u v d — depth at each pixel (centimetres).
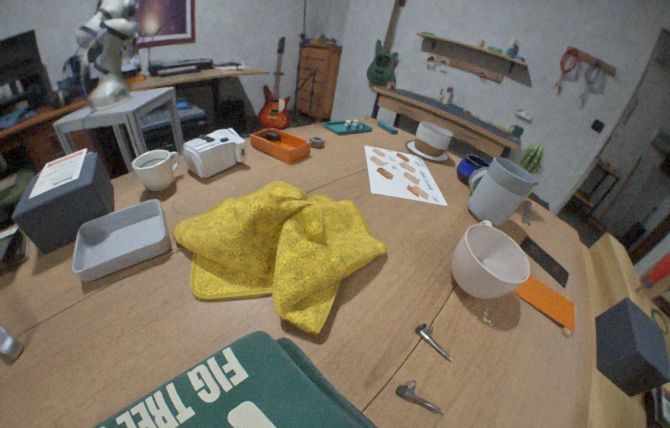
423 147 53.7
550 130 129.2
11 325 9.7
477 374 17.2
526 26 103.6
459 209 38.9
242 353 13.6
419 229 32.7
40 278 14.7
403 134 66.6
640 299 20.3
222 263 21.0
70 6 64.2
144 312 16.9
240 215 24.9
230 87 219.9
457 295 24.5
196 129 147.5
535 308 23.8
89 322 14.1
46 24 58.4
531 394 15.2
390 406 14.9
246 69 169.1
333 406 11.9
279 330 18.9
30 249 16.5
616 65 71.9
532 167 38.1
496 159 34.1
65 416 7.5
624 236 191.9
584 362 17.3
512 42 112.8
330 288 21.4
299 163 41.9
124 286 18.1
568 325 20.7
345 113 266.8
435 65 169.7
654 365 10.8
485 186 34.2
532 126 138.3
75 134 89.3
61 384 9.1
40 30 57.4
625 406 12.4
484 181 34.6
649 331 14.8
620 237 209.7
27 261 15.2
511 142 118.6
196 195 30.7
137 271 19.9
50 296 14.0
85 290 16.2
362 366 17.4
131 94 82.0
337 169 42.3
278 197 22.1
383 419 14.0
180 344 15.8
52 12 56.3
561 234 39.9
